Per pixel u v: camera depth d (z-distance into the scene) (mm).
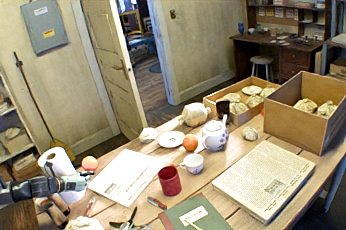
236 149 1111
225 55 3551
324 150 977
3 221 1863
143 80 4345
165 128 1369
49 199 842
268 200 790
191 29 3024
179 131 1320
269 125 1127
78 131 2598
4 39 1806
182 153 1155
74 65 2322
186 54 3121
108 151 2633
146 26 7863
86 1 1963
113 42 1837
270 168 920
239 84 1583
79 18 2157
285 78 2717
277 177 872
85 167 1097
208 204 843
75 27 2185
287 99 1247
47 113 2313
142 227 809
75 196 962
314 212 1528
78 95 2460
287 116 1015
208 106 1446
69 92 2388
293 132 1024
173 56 3013
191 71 3272
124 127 2696
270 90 1414
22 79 2041
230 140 1176
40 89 2187
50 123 2367
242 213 805
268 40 2735
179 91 3271
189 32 3023
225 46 3487
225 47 3494
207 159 1088
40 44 1961
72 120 2512
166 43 2861
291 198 812
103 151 2647
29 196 710
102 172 1109
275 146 1025
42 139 2364
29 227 1794
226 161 1054
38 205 899
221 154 1100
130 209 905
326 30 2348
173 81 3127
